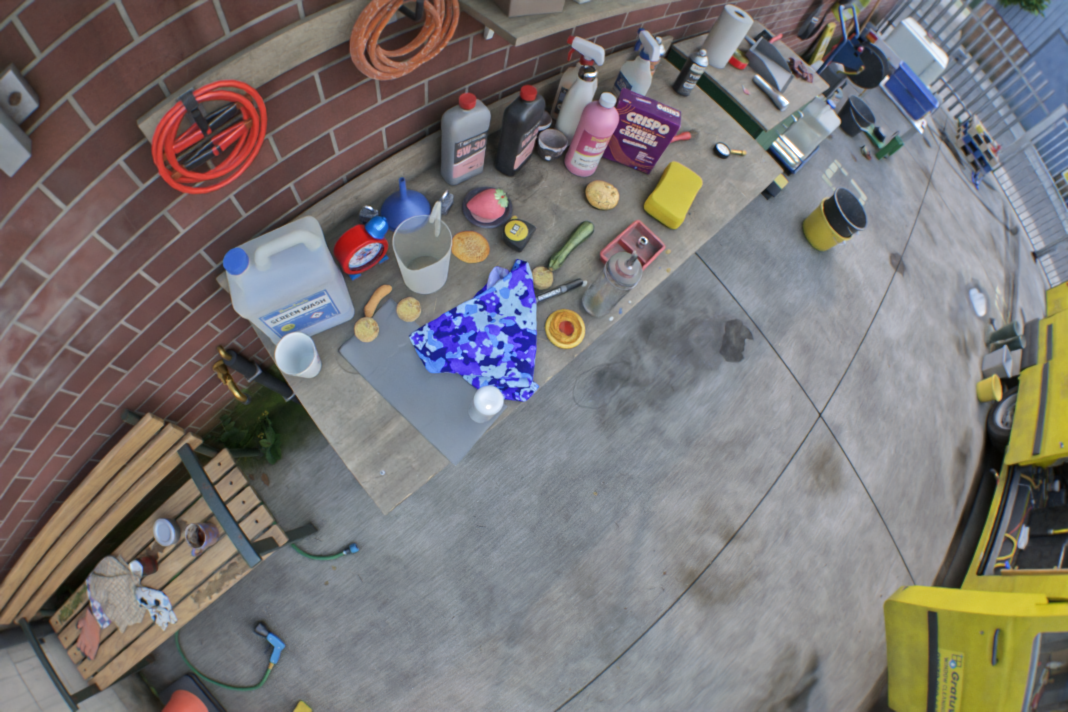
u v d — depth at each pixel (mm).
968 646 849
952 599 1026
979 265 2771
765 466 1884
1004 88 2551
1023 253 3275
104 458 804
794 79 1373
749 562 1759
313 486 1613
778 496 1856
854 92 3002
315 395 875
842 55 1601
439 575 1597
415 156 960
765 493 1851
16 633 685
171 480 1340
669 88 1253
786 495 1863
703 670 1605
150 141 444
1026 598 674
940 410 2181
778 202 2320
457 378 921
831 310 2181
